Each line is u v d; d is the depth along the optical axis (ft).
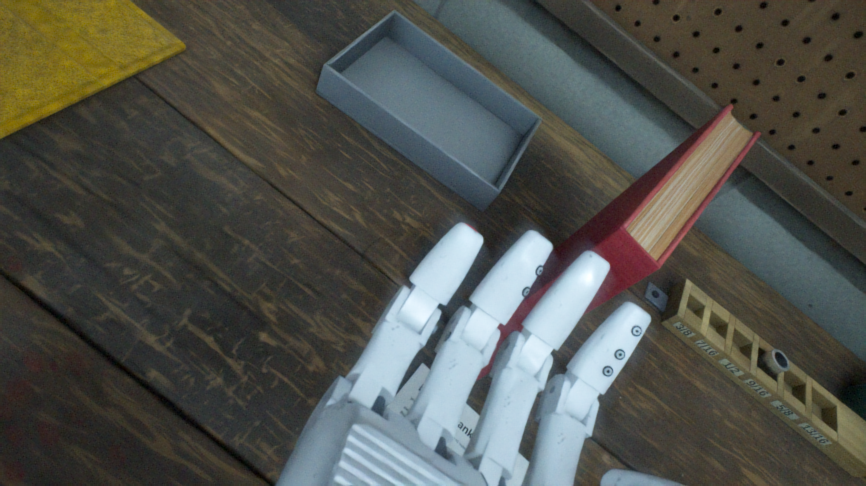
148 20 1.456
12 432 0.904
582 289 0.526
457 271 0.492
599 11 1.716
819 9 1.449
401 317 0.493
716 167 0.989
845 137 1.614
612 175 2.035
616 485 0.456
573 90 2.006
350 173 1.500
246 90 1.496
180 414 1.055
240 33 1.598
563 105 2.066
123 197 1.194
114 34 1.386
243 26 1.619
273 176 1.387
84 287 1.067
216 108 1.422
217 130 1.387
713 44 1.630
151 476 0.953
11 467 0.880
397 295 0.503
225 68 1.505
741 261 2.116
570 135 2.054
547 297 0.535
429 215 1.543
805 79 1.569
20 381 0.944
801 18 1.481
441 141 1.706
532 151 1.903
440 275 0.490
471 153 1.737
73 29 1.342
